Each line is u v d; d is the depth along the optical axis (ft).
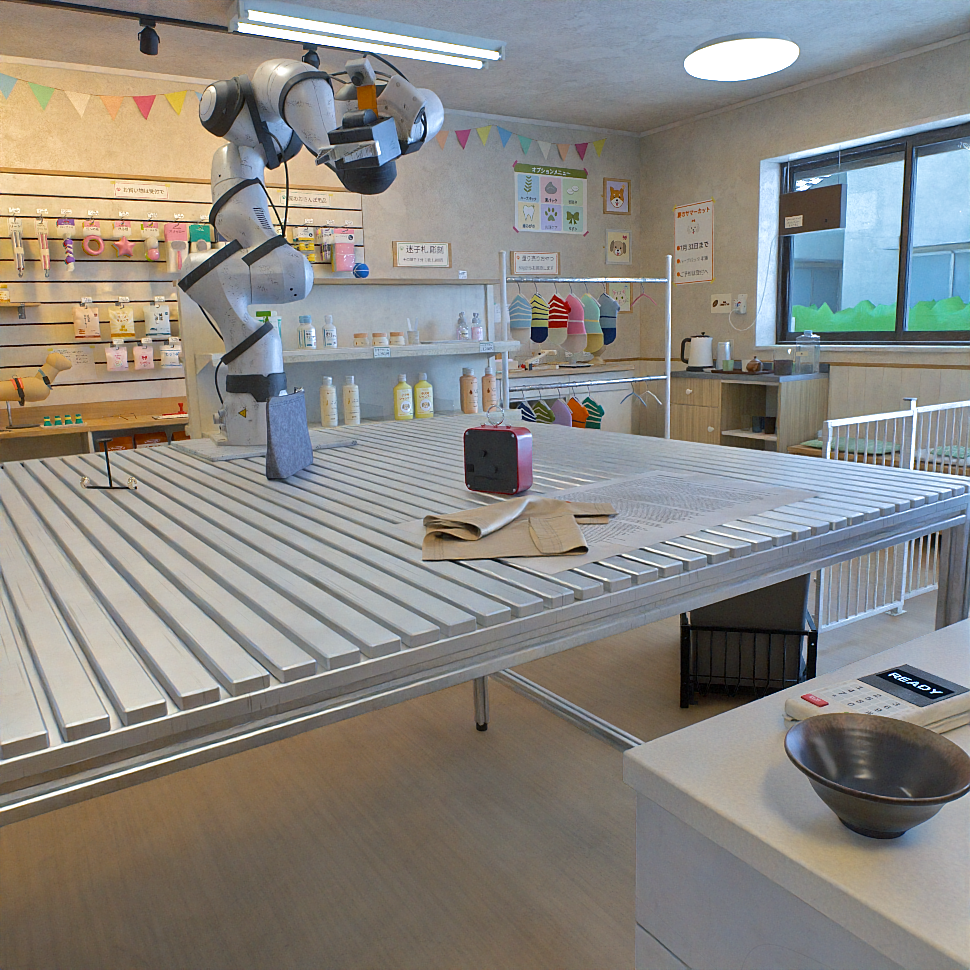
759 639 7.718
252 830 6.170
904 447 9.844
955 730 2.340
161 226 13.760
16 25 11.152
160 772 1.787
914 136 14.093
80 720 1.652
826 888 1.747
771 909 1.954
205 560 2.805
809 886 1.786
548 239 17.959
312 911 5.283
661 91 15.479
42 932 5.150
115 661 1.950
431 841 5.976
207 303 5.273
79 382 13.441
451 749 7.280
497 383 15.582
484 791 6.603
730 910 2.074
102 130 13.159
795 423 15.125
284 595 2.474
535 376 17.378
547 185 17.742
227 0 10.597
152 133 13.550
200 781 6.872
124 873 5.708
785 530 2.992
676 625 10.079
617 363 19.468
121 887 5.561
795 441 15.197
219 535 3.149
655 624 10.135
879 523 3.259
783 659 7.621
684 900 2.220
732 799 2.042
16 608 2.371
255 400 5.395
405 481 4.152
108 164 13.275
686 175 17.852
